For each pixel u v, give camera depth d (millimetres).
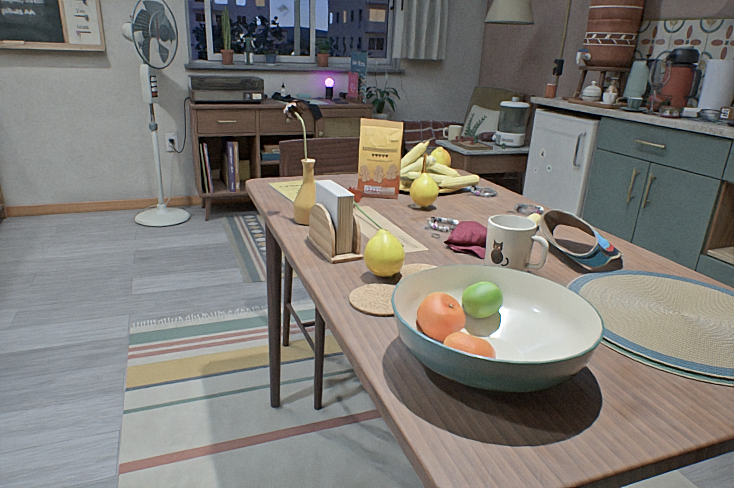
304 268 914
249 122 3267
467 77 4136
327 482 1426
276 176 3830
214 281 2582
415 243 1049
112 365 1897
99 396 1733
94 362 1910
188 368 1891
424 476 496
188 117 3524
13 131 3204
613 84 2625
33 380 1799
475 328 715
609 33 2624
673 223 2155
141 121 3432
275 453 1518
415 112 4085
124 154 3466
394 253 849
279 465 1476
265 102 3383
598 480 492
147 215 3367
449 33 3957
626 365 668
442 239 1078
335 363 1955
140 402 1706
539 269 950
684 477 1492
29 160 3288
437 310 658
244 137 3673
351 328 728
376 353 672
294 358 1976
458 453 512
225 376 1855
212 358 1955
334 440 1577
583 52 2768
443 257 987
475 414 567
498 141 3082
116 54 3252
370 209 1252
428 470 492
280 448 1538
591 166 2589
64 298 2359
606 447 528
